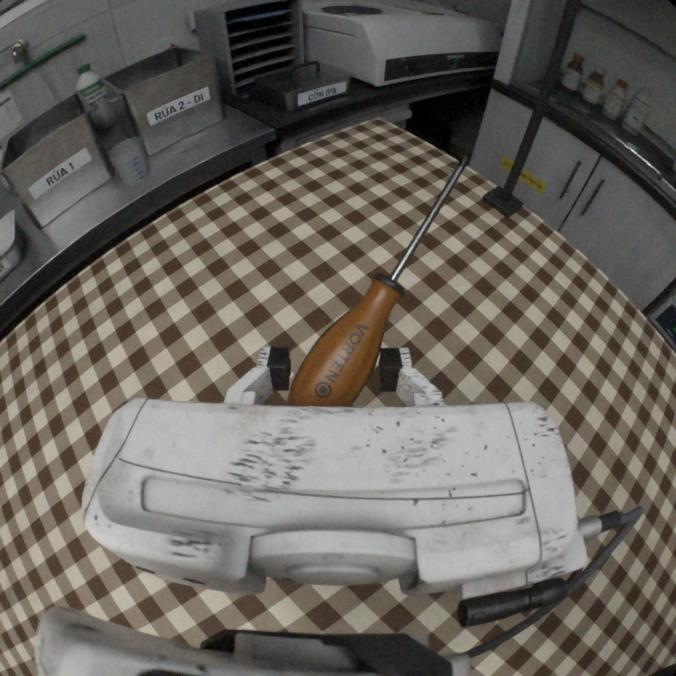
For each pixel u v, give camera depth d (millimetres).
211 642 92
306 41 812
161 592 281
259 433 132
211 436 130
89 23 521
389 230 518
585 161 833
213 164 640
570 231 1051
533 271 489
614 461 346
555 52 289
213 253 495
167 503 109
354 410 142
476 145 1156
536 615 114
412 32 712
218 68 745
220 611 277
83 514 92
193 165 611
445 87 891
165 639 72
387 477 118
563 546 92
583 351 424
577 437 366
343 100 739
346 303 454
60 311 449
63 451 348
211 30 634
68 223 550
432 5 963
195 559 84
